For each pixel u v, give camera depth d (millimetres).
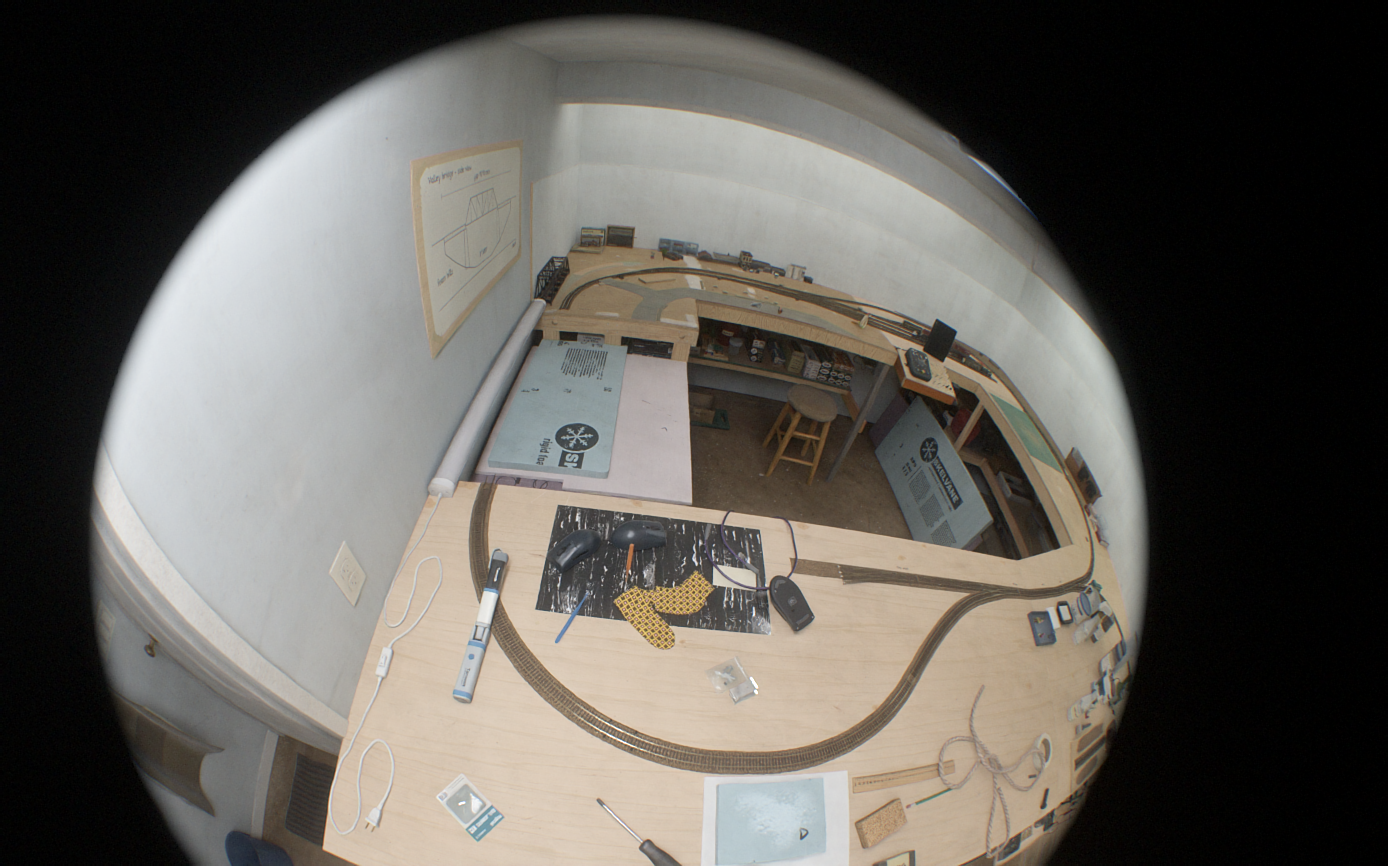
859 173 1691
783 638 907
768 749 763
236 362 350
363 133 355
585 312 1722
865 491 2769
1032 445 1676
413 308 783
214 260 229
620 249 2355
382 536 846
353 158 379
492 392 1271
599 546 1011
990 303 2067
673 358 1863
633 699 811
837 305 2208
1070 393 1565
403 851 589
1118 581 1150
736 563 1013
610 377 1656
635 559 998
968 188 985
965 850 585
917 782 709
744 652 883
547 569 964
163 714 765
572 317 1720
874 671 868
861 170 1666
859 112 838
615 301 1815
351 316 578
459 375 1131
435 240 764
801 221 2089
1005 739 746
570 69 968
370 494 775
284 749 1489
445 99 499
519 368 1756
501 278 1282
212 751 955
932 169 1011
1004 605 1000
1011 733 754
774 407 3224
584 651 861
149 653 673
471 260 991
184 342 241
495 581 882
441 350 978
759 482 2702
